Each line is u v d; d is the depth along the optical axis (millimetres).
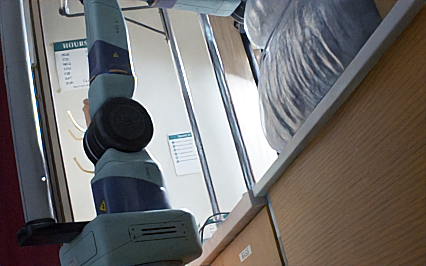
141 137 1204
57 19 3144
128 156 1182
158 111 3050
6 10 1212
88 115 2667
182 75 1942
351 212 1005
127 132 1194
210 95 3140
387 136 867
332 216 1076
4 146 1849
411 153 814
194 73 3172
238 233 1637
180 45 3222
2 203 1761
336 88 952
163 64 3158
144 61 3144
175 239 1086
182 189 2916
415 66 774
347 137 983
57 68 3032
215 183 2960
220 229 1669
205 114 3093
